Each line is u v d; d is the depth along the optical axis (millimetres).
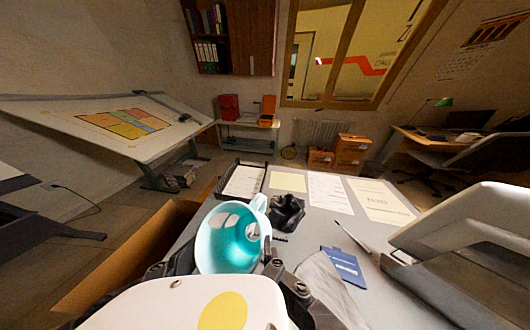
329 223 597
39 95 1252
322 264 461
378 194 747
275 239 530
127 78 1839
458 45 1696
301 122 2349
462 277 354
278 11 1656
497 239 309
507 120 1843
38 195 1400
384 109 2063
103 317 68
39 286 1160
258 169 909
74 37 1493
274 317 61
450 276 361
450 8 1580
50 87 1384
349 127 2229
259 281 79
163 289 76
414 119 2119
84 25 1548
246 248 222
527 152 1436
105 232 1424
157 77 2192
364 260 490
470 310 366
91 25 1586
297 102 2274
